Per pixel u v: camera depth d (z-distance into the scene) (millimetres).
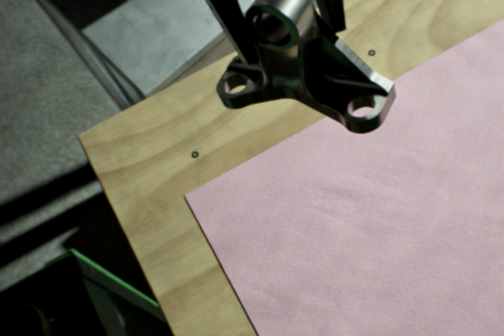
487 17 679
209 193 639
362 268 600
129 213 640
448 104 648
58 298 819
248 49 309
